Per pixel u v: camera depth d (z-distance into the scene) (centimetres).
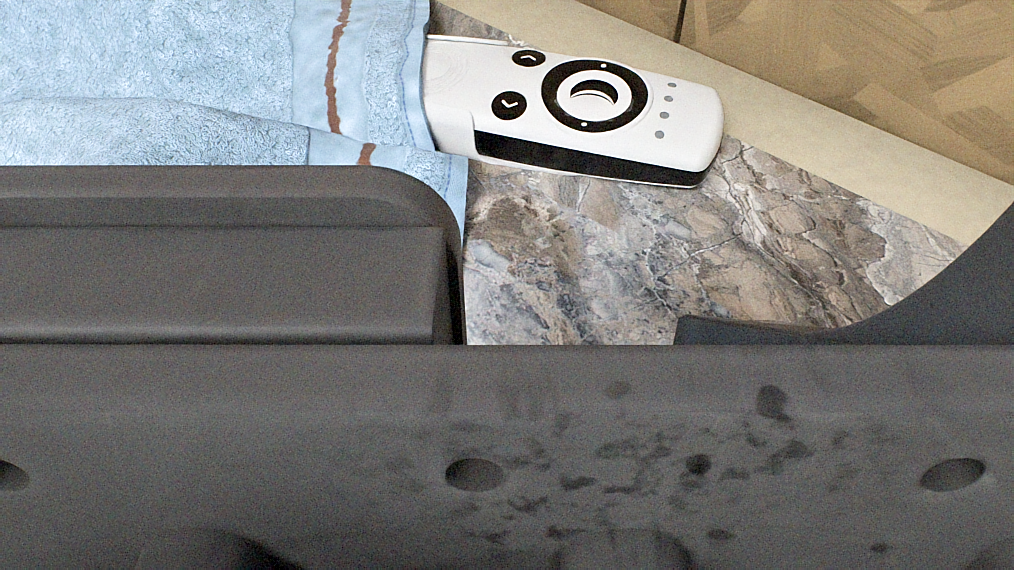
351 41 33.6
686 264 29.5
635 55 36.9
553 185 32.1
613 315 28.3
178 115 27.9
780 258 29.5
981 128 30.7
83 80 35.8
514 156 31.9
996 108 29.8
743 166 32.3
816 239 30.0
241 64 35.2
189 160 26.5
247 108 34.6
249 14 35.8
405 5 37.4
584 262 29.7
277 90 34.7
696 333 14.4
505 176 32.5
